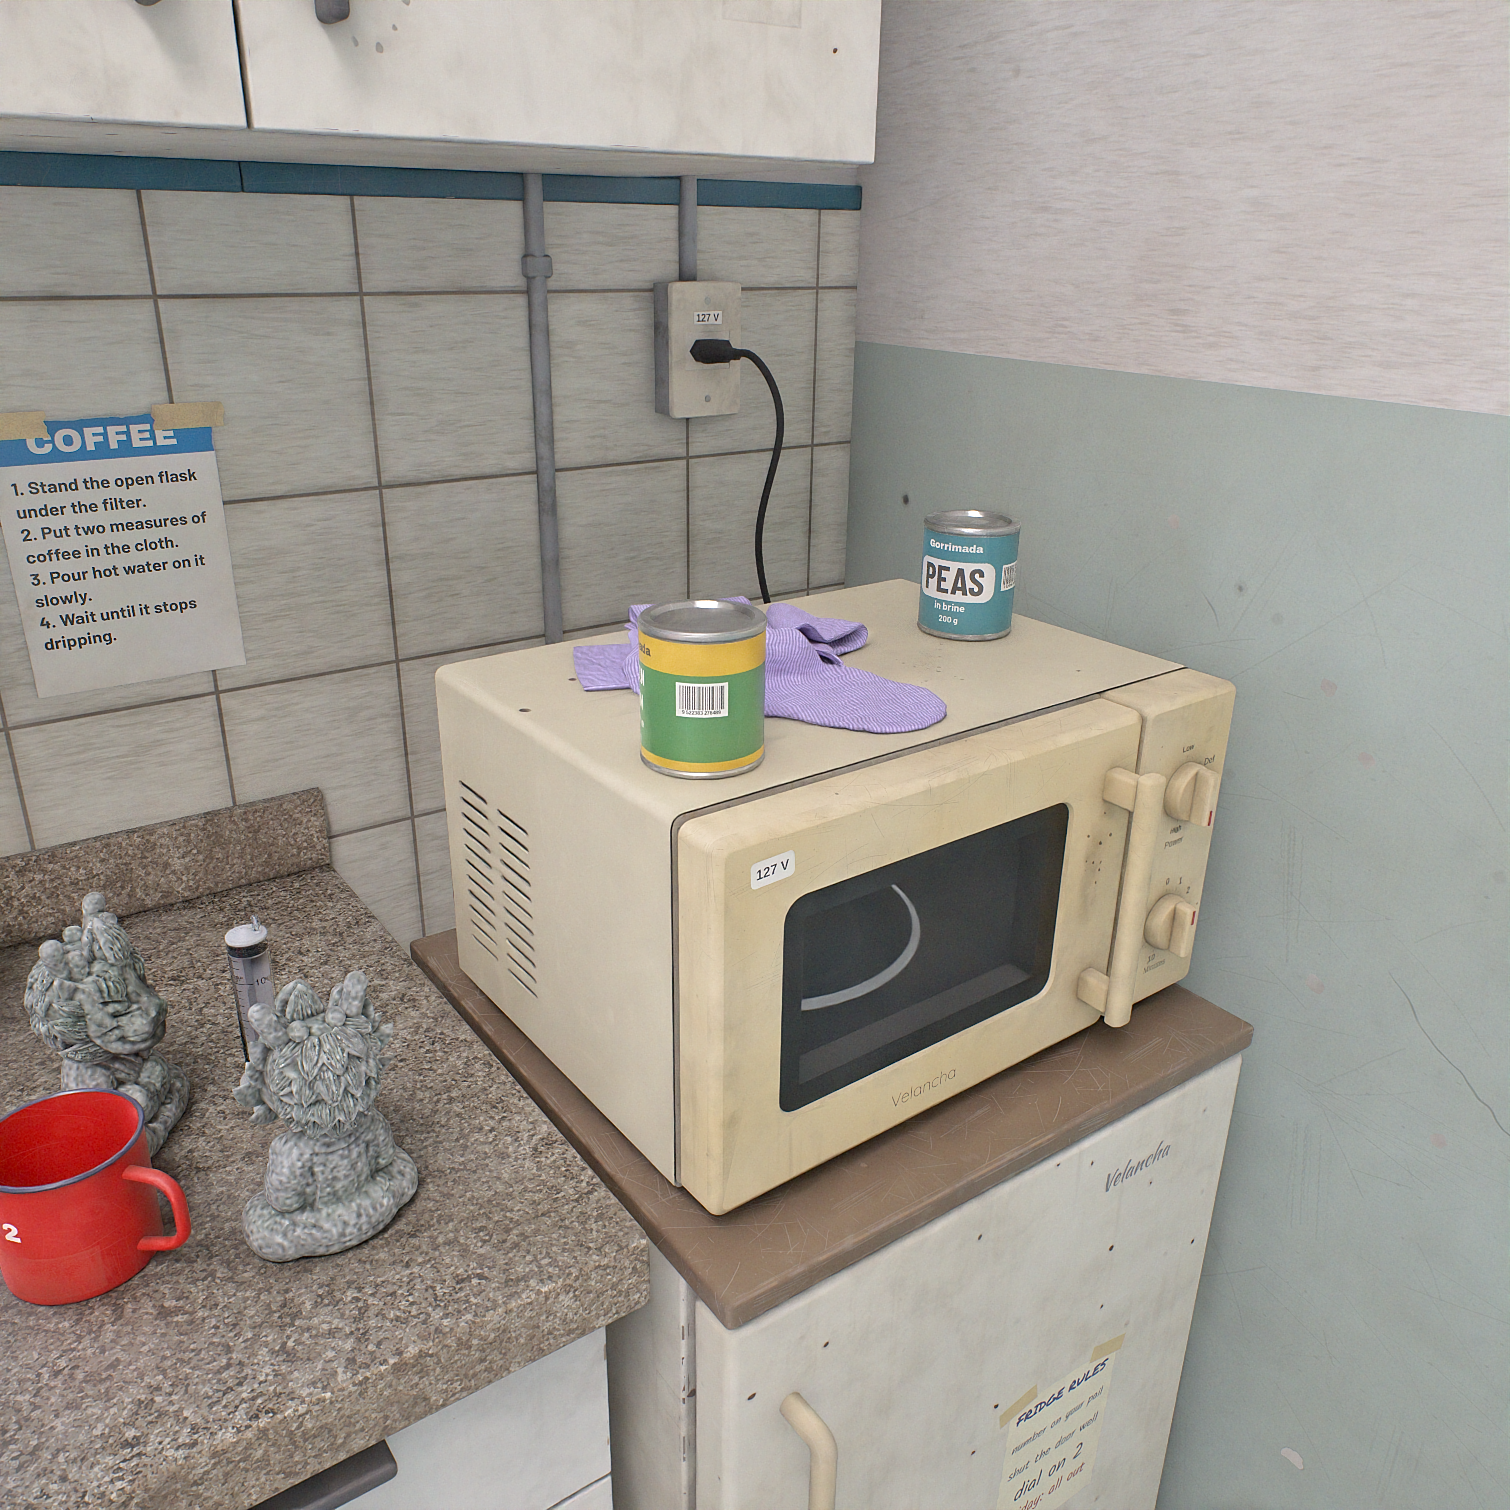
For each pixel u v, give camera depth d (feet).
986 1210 2.715
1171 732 2.837
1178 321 3.190
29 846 3.210
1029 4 3.354
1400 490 2.824
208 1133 2.574
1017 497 3.754
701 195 3.694
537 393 3.585
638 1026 2.495
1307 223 2.868
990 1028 2.777
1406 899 3.018
